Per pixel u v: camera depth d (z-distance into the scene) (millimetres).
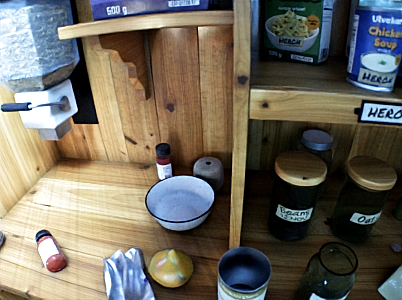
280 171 431
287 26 431
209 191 569
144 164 762
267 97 313
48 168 753
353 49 313
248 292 301
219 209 586
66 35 342
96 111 703
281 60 460
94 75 646
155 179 696
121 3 349
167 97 645
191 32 551
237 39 283
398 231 473
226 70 584
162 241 512
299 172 421
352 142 616
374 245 453
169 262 409
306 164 440
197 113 654
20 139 630
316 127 615
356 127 593
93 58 621
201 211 570
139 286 413
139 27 323
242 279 408
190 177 602
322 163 440
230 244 466
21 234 522
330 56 506
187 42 565
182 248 495
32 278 424
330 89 308
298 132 631
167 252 420
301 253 463
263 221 545
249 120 639
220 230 531
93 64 630
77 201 625
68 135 767
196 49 570
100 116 709
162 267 408
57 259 431
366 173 404
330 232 499
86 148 780
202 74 599
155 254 438
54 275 434
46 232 485
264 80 344
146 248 497
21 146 635
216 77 597
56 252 435
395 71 291
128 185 678
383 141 595
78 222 561
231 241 461
